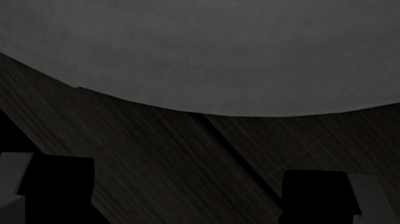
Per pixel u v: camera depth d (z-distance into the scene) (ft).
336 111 0.274
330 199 0.414
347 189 0.426
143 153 1.291
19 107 1.343
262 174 1.225
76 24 0.297
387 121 1.112
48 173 0.418
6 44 0.313
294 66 0.273
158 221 1.341
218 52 0.281
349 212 0.403
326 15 0.261
